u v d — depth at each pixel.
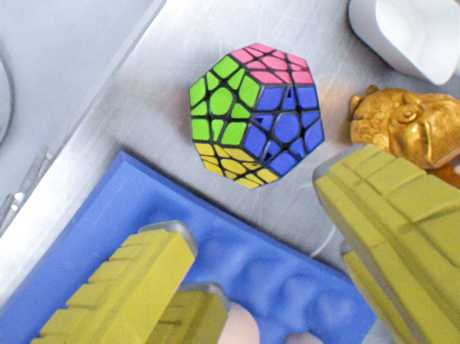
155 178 0.209
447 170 0.217
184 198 0.209
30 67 1.110
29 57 1.109
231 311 0.203
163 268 0.087
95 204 0.203
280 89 0.165
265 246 0.217
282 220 0.247
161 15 0.233
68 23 1.122
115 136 0.230
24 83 1.108
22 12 1.104
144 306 0.075
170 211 0.227
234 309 0.206
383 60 0.256
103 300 0.075
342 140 0.252
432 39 0.245
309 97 0.167
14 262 0.223
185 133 0.236
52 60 1.118
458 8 0.218
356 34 0.252
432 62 0.236
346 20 0.251
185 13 0.235
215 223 0.213
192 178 0.237
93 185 0.229
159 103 0.234
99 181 0.214
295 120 0.167
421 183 0.054
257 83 0.167
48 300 0.200
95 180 0.229
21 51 1.105
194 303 0.097
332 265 0.256
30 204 0.224
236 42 0.239
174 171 0.236
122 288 0.079
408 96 0.197
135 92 0.232
